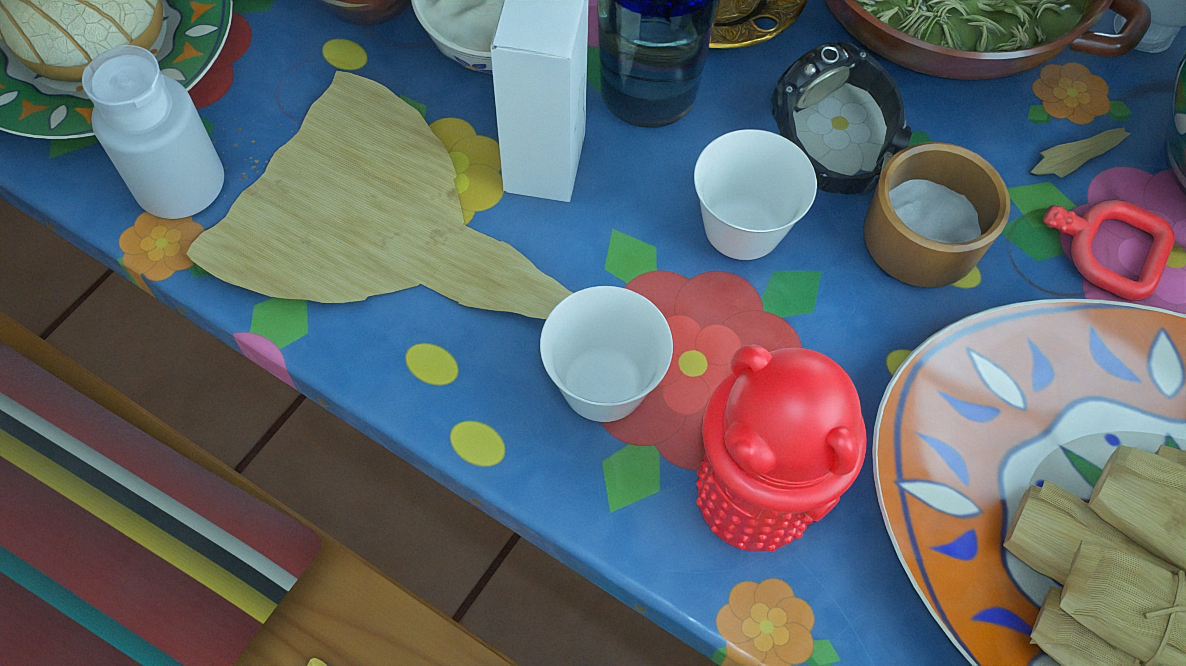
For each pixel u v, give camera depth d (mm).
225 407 1452
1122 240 696
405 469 1419
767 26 768
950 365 628
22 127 696
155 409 1448
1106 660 542
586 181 708
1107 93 747
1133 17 698
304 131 719
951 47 709
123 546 865
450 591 1351
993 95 745
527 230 691
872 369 653
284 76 740
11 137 714
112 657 827
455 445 627
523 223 693
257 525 886
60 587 847
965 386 626
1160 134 733
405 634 885
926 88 746
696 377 648
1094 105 743
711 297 672
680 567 598
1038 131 732
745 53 757
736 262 683
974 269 684
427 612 893
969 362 630
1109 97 746
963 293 677
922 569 573
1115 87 750
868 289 677
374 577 905
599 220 695
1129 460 570
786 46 760
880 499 586
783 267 682
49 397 929
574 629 1333
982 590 577
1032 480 617
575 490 616
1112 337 640
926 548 581
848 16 708
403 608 894
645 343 620
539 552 1374
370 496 1402
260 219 687
